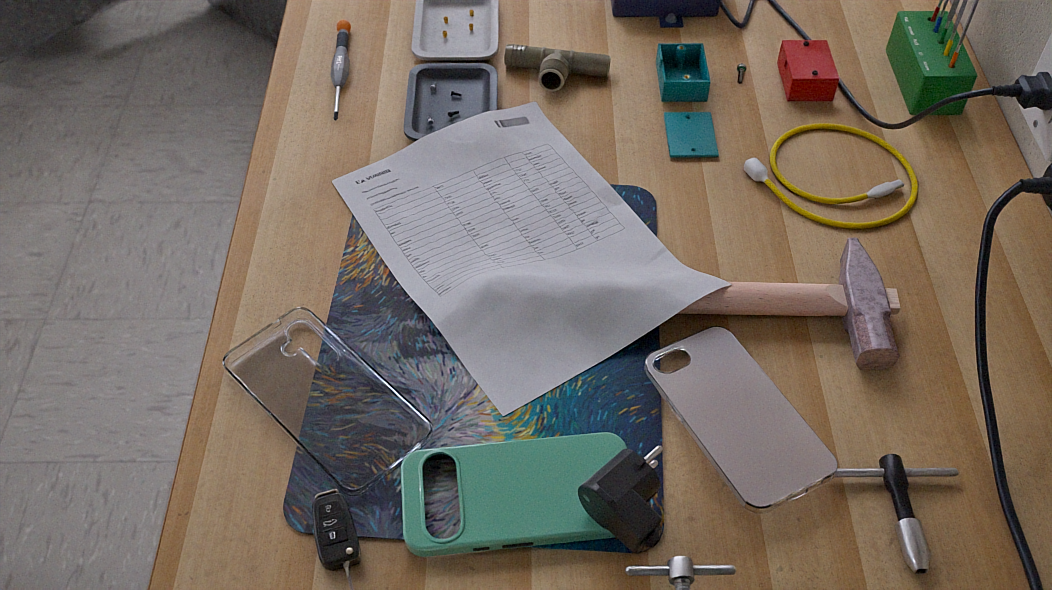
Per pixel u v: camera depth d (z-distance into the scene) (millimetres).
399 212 888
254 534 696
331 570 677
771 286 803
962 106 970
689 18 1076
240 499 713
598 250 860
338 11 1080
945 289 838
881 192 898
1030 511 710
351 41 1047
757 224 884
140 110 2299
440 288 820
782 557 687
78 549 1619
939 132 962
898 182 907
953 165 933
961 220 889
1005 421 757
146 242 2042
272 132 957
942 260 859
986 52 1017
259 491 717
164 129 2259
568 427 749
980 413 761
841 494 717
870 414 760
